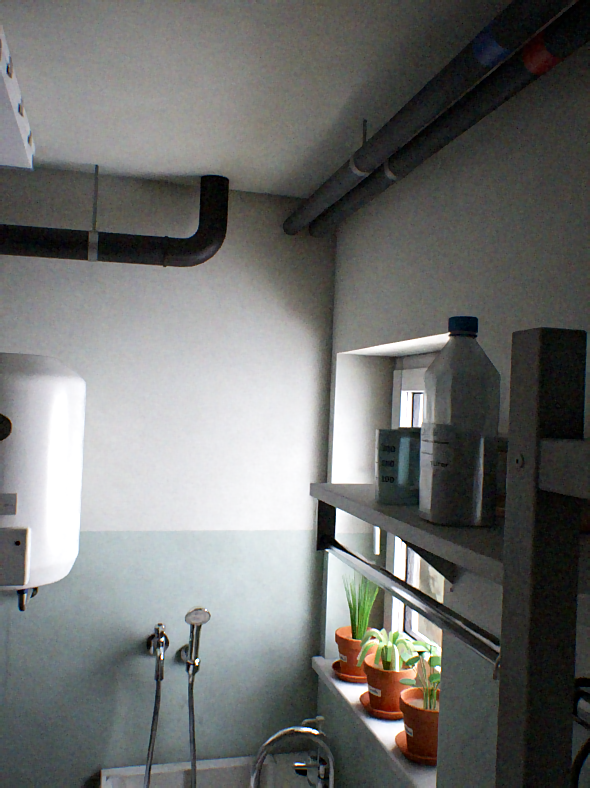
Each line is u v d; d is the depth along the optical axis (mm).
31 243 1769
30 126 1596
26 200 1870
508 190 1193
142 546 1944
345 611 2040
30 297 1872
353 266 1931
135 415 1940
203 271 1988
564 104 1055
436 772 1416
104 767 1917
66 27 1160
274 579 2038
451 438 855
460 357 869
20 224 1866
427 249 1487
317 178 1878
